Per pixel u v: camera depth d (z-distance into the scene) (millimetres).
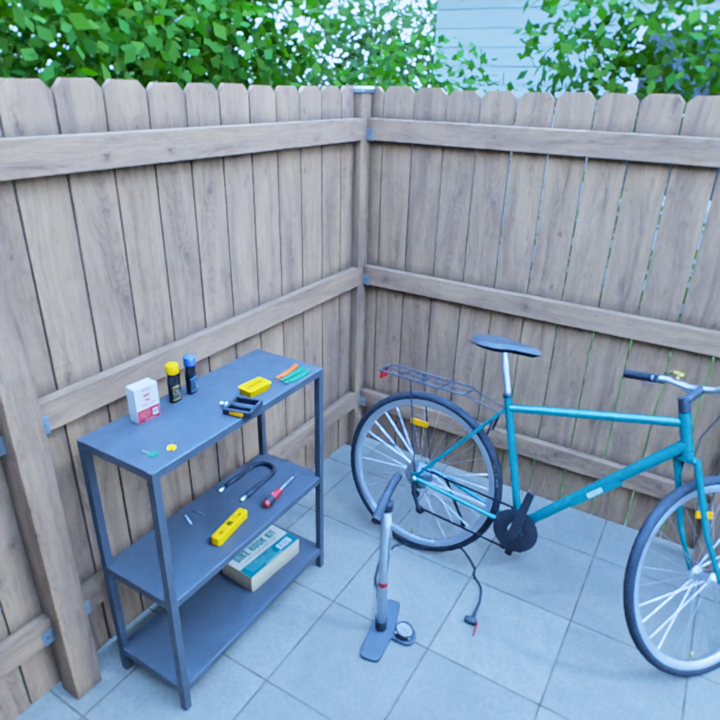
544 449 2740
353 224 2796
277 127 2142
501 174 2448
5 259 1388
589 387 2570
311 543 2456
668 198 2171
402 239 2788
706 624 2259
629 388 2483
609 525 2759
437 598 2339
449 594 2359
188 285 2011
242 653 2092
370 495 2659
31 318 1566
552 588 2402
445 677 2028
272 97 2141
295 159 2334
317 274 2653
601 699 1969
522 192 2431
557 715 1915
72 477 1795
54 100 1487
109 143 1593
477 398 2875
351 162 2672
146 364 1883
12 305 1427
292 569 2322
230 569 2248
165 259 1908
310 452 2973
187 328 2055
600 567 2514
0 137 1396
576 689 2000
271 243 2330
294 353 2646
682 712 1936
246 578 2204
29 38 2304
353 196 2744
